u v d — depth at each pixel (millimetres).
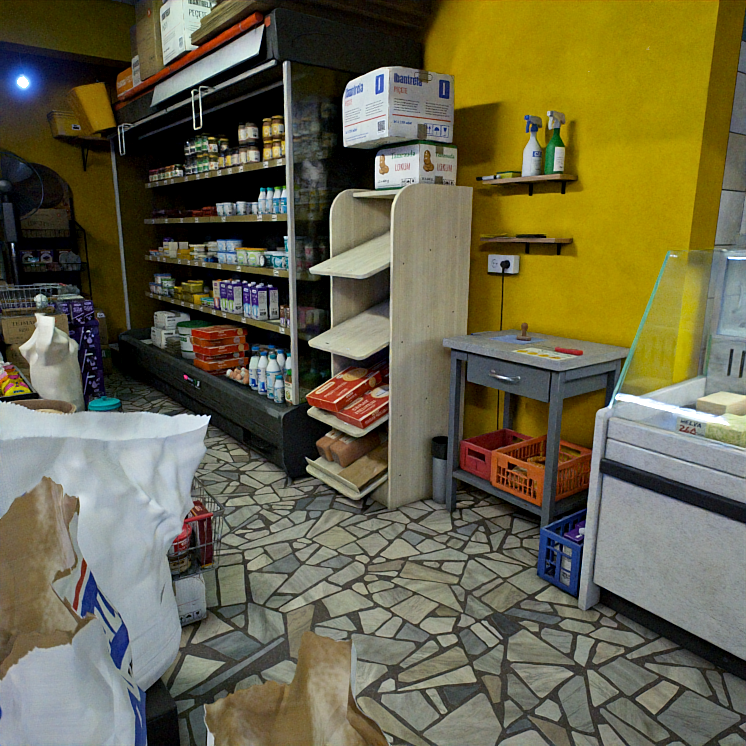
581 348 2380
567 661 1803
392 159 2680
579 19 2377
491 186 2843
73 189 5585
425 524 2642
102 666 497
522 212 2721
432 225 2610
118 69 5622
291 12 2609
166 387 4579
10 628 736
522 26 2589
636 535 1871
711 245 2262
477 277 2991
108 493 1335
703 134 2078
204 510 1972
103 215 5779
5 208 3977
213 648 1852
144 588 1441
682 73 2100
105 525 1322
